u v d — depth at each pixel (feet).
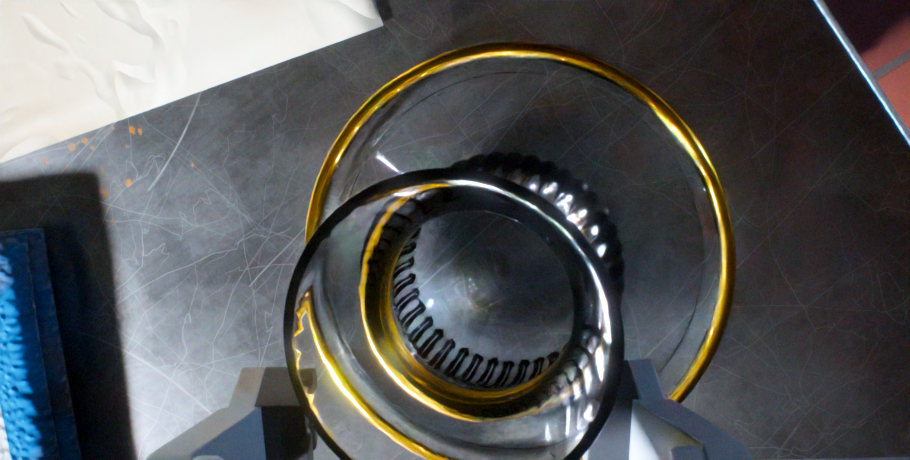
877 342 0.894
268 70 0.963
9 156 1.017
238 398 0.689
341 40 0.938
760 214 0.898
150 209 1.002
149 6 0.971
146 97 0.982
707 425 0.649
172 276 1.007
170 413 1.027
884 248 0.883
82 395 1.042
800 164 0.887
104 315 1.026
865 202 0.881
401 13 0.933
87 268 1.023
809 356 0.906
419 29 0.932
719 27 0.885
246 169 0.979
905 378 0.894
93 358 1.034
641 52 0.899
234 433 0.661
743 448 0.625
